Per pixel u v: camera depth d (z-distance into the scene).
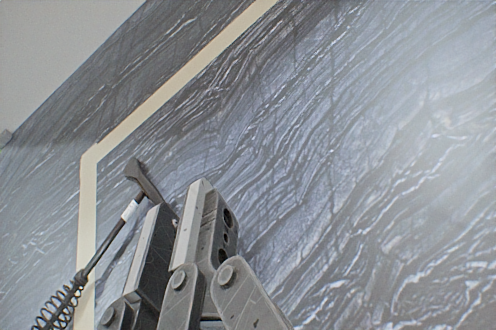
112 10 0.862
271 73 0.535
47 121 0.886
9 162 0.907
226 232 0.140
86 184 0.679
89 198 0.655
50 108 0.908
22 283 0.659
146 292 0.135
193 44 0.680
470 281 0.305
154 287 0.140
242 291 0.100
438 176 0.352
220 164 0.515
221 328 0.110
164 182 0.564
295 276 0.388
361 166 0.399
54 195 0.725
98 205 0.632
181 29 0.725
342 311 0.349
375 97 0.425
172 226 0.161
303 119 0.468
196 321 0.108
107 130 0.719
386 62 0.436
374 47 0.455
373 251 0.356
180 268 0.122
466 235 0.320
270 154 0.474
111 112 0.739
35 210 0.741
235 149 0.511
